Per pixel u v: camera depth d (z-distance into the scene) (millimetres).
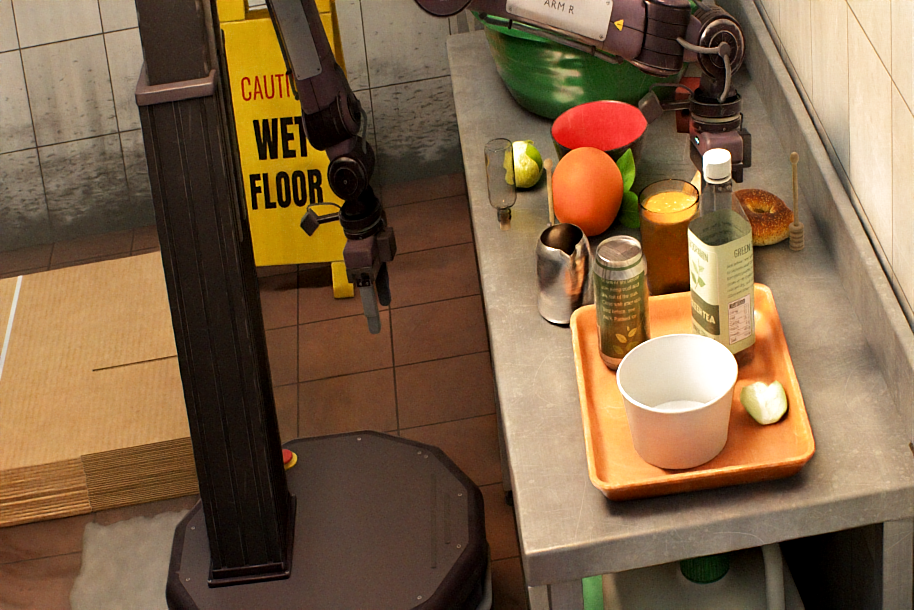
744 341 2247
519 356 2351
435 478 3032
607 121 2692
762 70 2781
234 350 2737
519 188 2691
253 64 3977
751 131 2742
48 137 4338
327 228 4037
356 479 3059
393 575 2854
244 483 2824
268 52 3968
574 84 2759
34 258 4388
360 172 2936
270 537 2861
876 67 2207
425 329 3933
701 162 2391
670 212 2359
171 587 2900
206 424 2783
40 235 4428
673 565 2388
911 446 2100
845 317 2328
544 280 2375
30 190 4384
